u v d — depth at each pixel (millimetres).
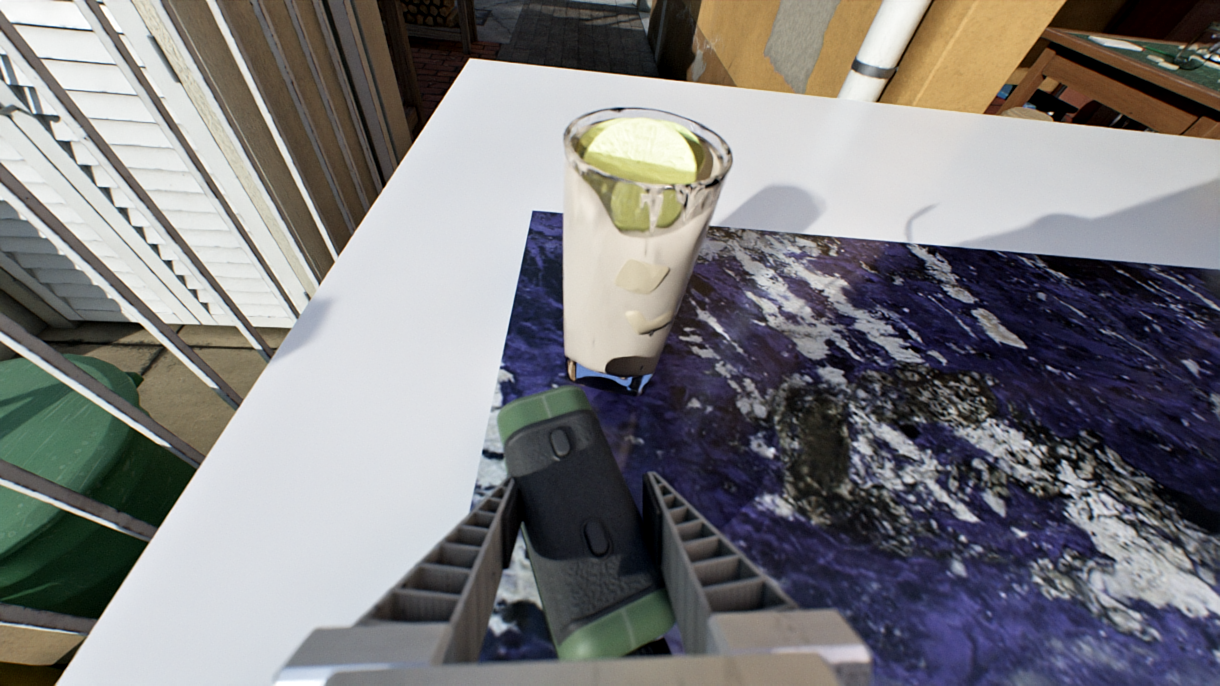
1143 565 224
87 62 746
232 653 167
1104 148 632
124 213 965
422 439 233
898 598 203
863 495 235
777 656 66
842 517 226
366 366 260
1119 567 222
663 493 156
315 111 1061
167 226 619
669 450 242
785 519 222
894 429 266
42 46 719
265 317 1222
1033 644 195
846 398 278
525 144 468
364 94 1204
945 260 395
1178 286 404
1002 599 207
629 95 591
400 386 253
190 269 673
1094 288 388
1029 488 248
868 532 222
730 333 307
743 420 260
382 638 78
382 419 238
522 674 63
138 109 800
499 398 253
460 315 295
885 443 258
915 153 553
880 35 771
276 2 909
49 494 488
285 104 949
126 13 684
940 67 744
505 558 135
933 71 750
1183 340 351
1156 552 230
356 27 1109
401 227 352
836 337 315
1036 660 191
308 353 262
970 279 379
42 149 843
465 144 455
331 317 283
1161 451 274
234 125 735
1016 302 363
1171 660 196
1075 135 657
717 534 121
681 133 188
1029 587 211
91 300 1164
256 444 222
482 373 265
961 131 622
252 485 209
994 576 213
